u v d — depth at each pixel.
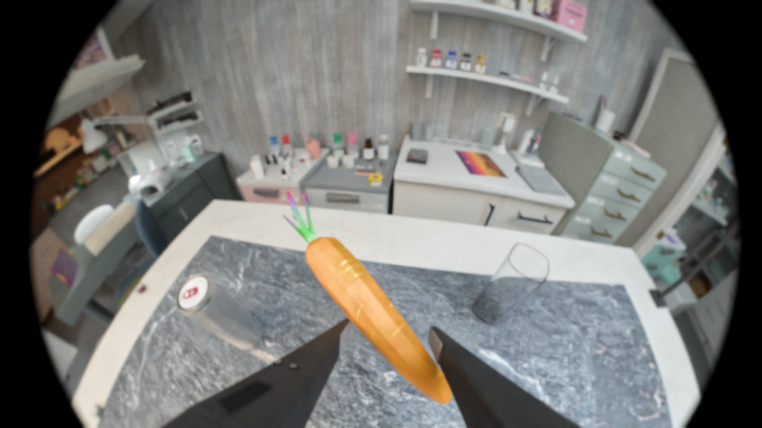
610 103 0.596
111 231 0.552
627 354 0.217
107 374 0.157
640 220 0.573
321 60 0.781
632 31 0.310
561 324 0.288
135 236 0.683
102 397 0.123
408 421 0.207
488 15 0.500
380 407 0.221
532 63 0.622
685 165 0.317
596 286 0.337
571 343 0.260
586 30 0.423
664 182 0.432
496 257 0.410
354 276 0.124
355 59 0.768
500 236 0.457
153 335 0.244
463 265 0.396
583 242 0.443
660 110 0.382
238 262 0.388
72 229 0.672
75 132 0.898
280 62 0.790
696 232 0.772
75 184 0.763
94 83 0.283
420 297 0.344
